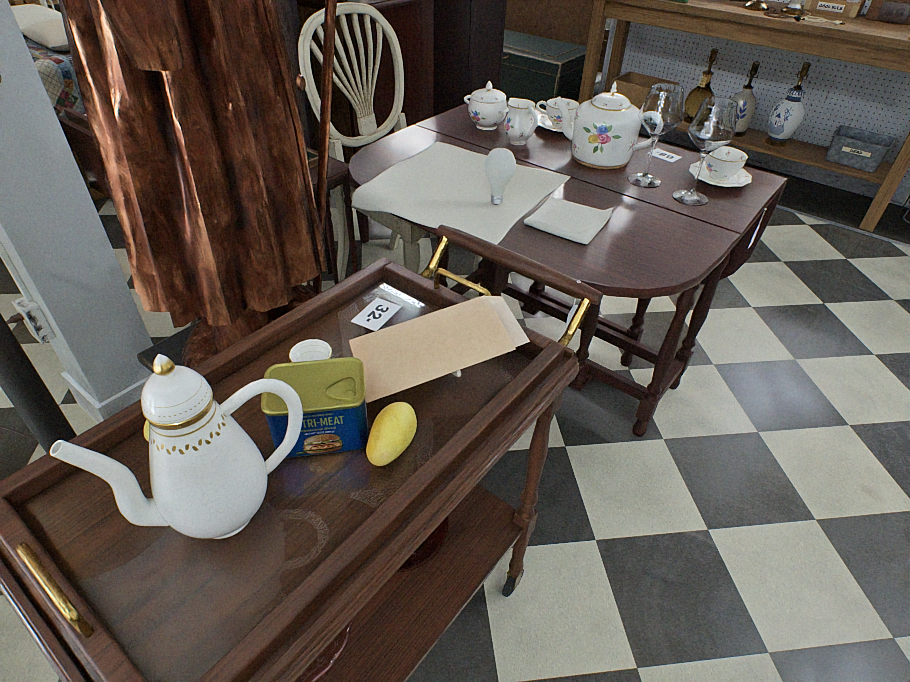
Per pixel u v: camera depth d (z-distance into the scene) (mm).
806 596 1378
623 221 1235
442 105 2264
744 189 1369
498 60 2192
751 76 2886
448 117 1677
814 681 1236
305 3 2012
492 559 1109
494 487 1588
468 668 1237
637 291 1051
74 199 1325
